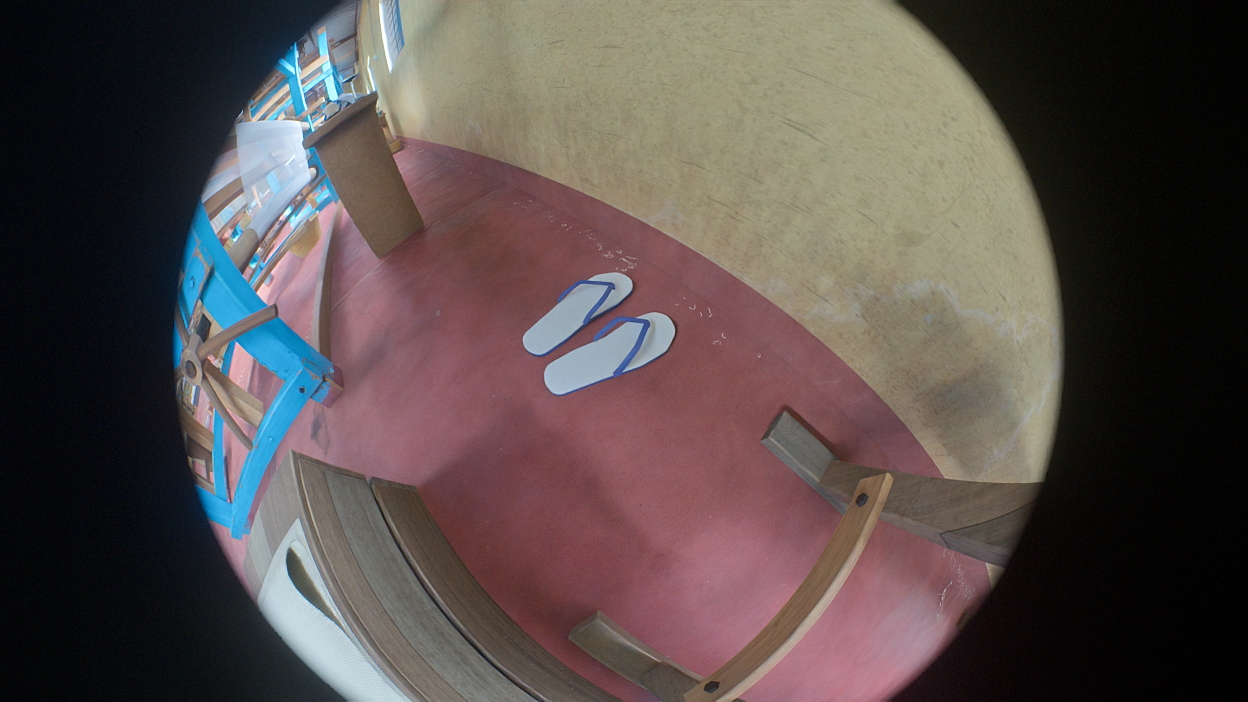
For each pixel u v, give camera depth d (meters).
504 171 0.825
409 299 0.584
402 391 0.455
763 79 0.187
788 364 0.478
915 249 0.178
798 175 0.255
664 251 0.556
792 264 0.352
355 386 0.456
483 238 0.691
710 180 0.362
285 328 0.277
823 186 0.238
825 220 0.266
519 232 0.693
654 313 0.522
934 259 0.159
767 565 0.298
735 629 0.242
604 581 0.304
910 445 0.296
